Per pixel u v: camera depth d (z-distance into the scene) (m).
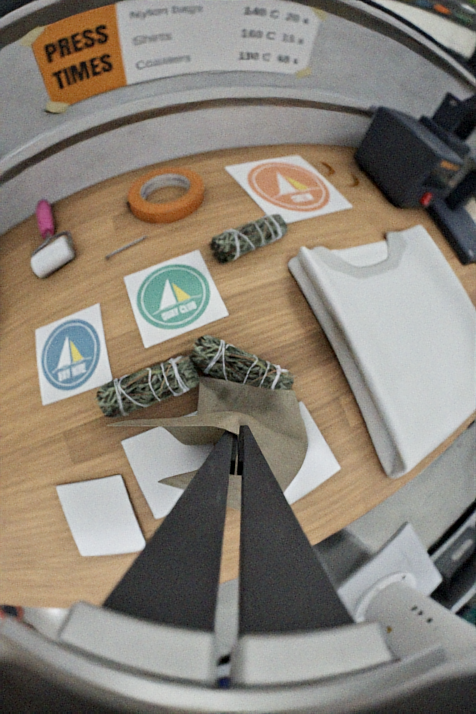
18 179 0.232
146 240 0.309
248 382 0.249
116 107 0.206
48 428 0.245
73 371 0.262
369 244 0.340
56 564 0.203
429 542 0.971
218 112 0.291
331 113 0.329
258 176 0.357
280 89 0.252
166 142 0.321
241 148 0.378
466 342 0.298
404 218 0.377
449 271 0.304
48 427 0.245
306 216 0.343
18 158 0.191
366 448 0.274
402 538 0.277
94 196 0.325
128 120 0.247
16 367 0.255
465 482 1.068
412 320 0.311
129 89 0.193
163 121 0.276
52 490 0.228
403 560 0.268
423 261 0.327
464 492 1.053
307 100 0.293
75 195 0.324
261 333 0.293
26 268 0.286
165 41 0.129
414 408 0.263
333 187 0.368
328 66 0.210
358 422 0.280
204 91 0.232
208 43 0.150
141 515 0.236
